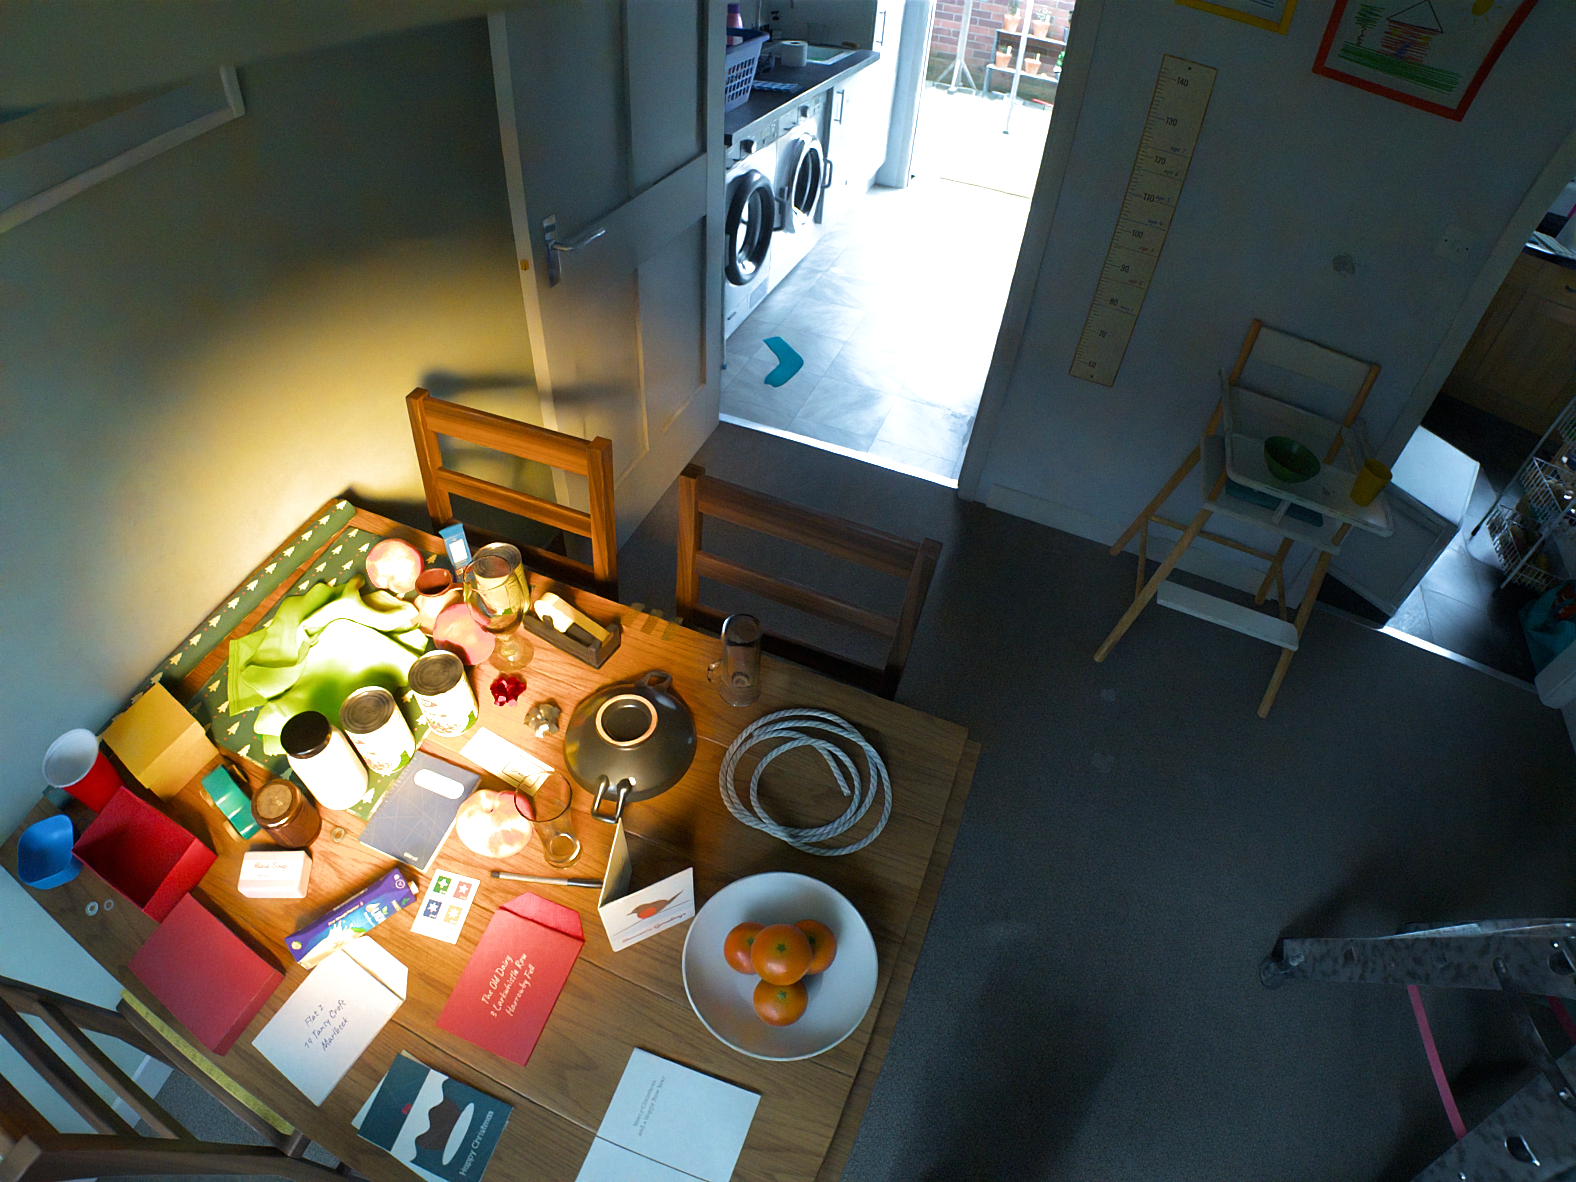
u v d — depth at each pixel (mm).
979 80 6605
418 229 1395
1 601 848
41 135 697
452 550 1211
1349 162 1464
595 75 1475
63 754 901
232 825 932
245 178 1007
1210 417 2068
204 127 890
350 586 1172
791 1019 811
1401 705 2085
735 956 851
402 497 1629
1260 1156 1292
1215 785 1906
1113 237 1845
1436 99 1279
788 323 3358
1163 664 2173
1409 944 1163
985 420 2376
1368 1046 1424
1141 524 2319
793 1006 812
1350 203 1525
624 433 2188
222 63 163
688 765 1060
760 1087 798
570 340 1745
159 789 954
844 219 4193
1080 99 1645
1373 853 1758
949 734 1116
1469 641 2273
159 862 910
